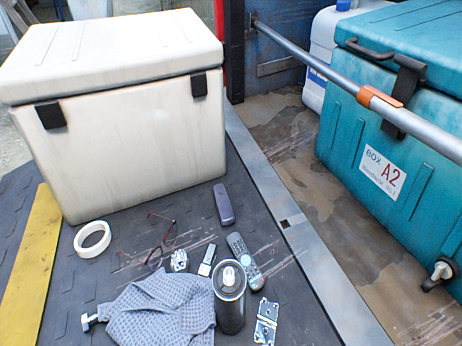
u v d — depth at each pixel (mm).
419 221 682
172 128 813
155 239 799
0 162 2462
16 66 667
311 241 765
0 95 634
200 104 809
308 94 1255
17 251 808
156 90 742
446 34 647
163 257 755
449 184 601
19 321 662
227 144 1122
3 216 941
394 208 740
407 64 594
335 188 906
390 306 639
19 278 739
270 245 762
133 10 6348
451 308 635
